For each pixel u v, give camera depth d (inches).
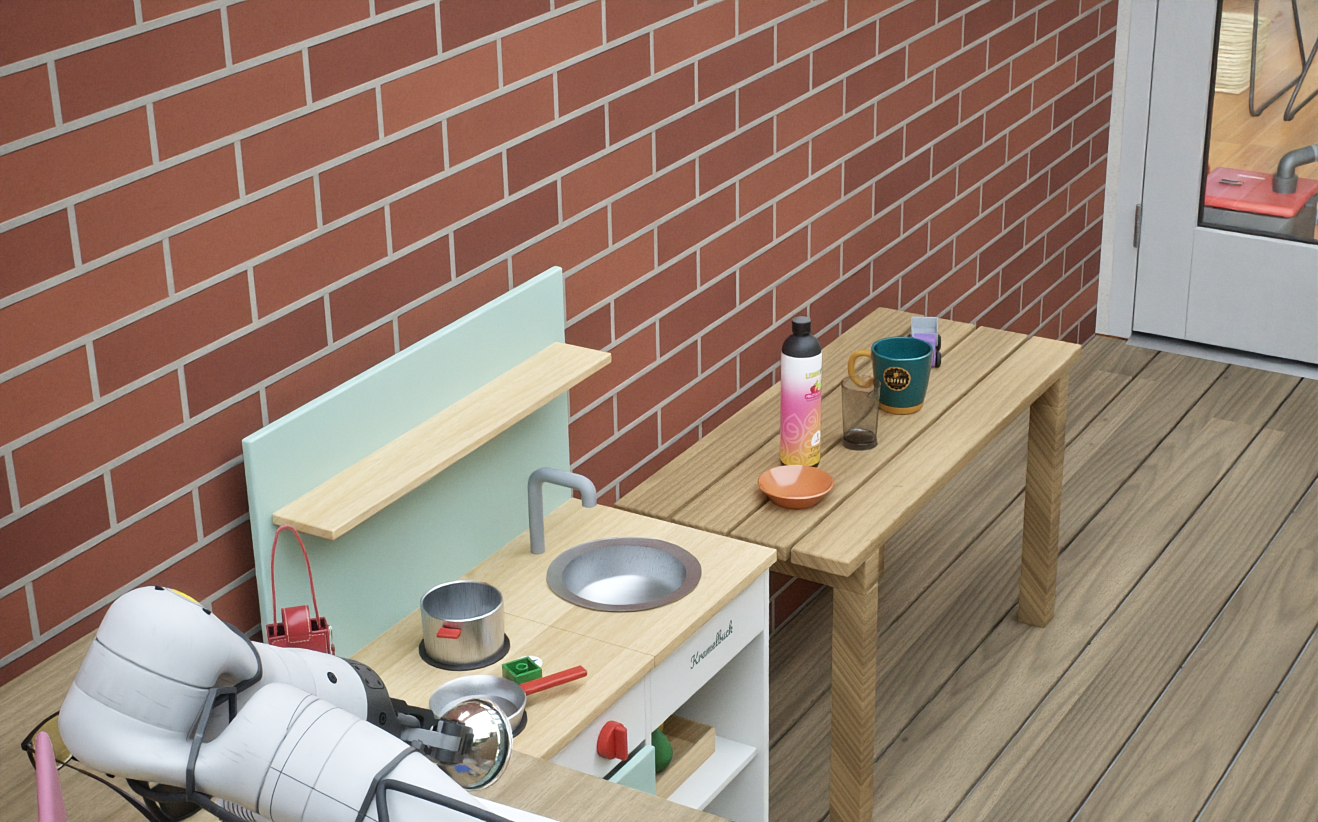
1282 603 135.89
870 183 132.73
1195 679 127.71
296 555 87.15
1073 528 145.63
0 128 71.38
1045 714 124.41
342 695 51.34
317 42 84.56
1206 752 120.61
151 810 49.84
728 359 120.71
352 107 87.24
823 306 130.29
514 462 100.18
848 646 108.54
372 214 89.77
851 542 106.14
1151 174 170.09
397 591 93.91
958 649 131.23
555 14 98.77
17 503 75.37
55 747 70.86
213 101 80.05
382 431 90.63
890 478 112.65
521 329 98.47
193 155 79.68
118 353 78.28
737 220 118.37
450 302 95.96
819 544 105.99
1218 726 123.02
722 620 97.42
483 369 96.38
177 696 45.86
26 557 76.26
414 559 94.57
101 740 45.44
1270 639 131.84
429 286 94.33
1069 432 159.74
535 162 99.73
